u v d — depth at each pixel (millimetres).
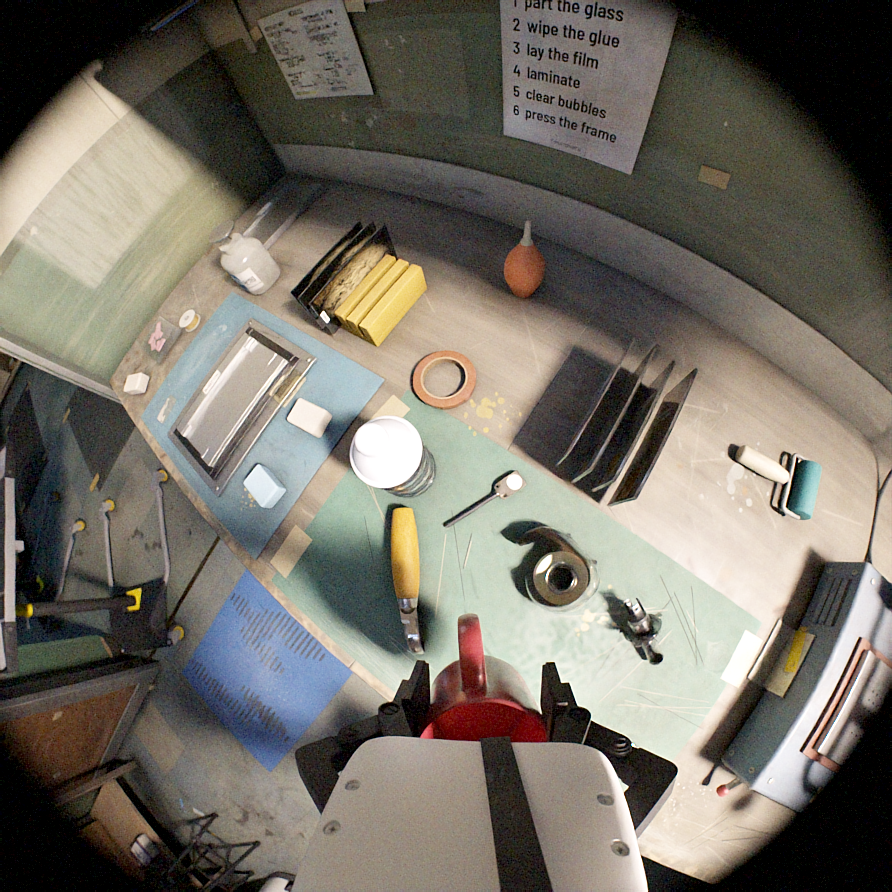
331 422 435
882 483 264
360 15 239
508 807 69
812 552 277
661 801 75
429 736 194
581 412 380
